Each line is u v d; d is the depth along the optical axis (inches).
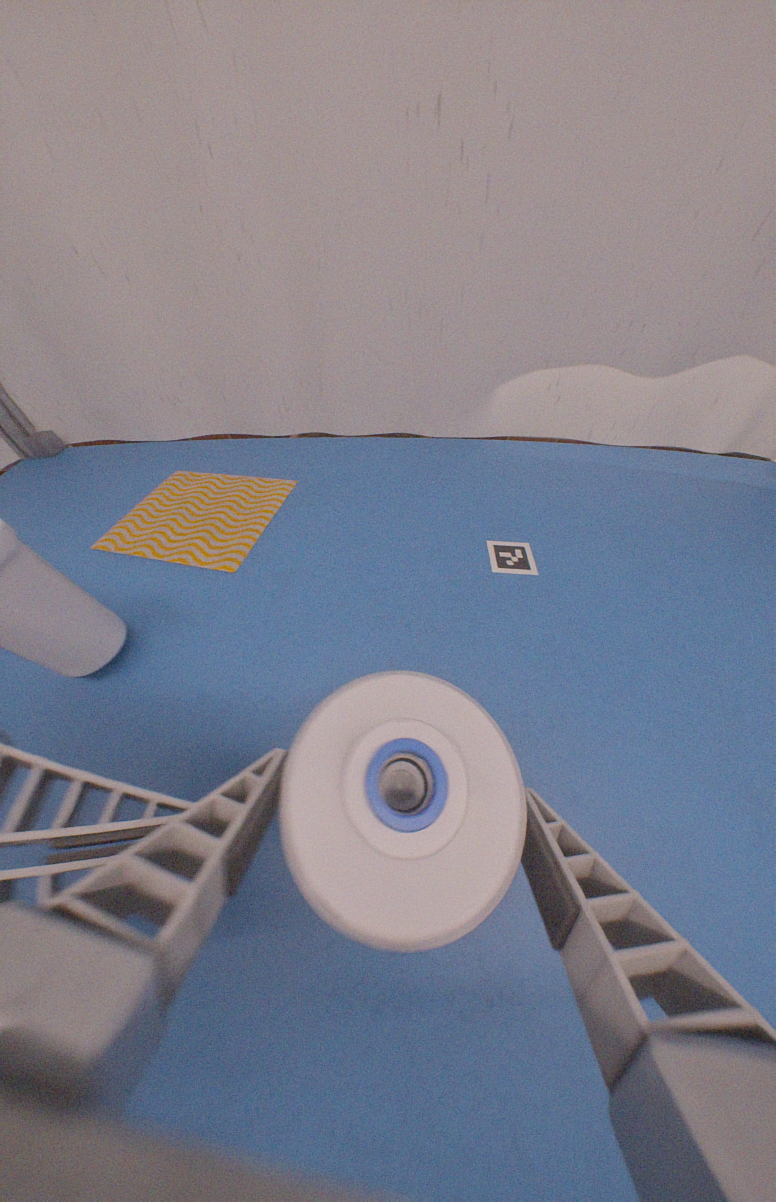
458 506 13.90
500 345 14.26
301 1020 4.66
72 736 7.95
